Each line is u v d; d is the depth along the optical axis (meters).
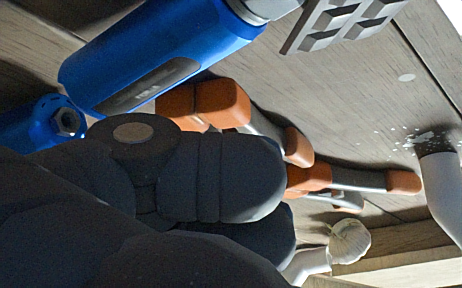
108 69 0.296
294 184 0.551
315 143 0.531
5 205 0.058
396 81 0.427
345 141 0.532
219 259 0.056
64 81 0.314
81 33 0.339
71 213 0.061
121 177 0.118
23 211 0.058
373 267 0.823
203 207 0.124
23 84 0.388
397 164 0.604
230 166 0.124
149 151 0.121
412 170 0.627
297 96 0.438
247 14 0.262
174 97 0.394
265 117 0.454
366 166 0.603
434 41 0.377
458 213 0.551
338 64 0.397
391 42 0.375
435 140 0.547
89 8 0.317
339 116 0.478
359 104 0.460
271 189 0.126
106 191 0.115
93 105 0.309
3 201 0.059
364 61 0.396
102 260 0.055
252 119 0.422
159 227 0.128
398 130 0.517
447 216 0.553
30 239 0.055
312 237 0.898
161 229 0.129
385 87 0.435
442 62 0.404
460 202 0.553
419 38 0.372
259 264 0.059
